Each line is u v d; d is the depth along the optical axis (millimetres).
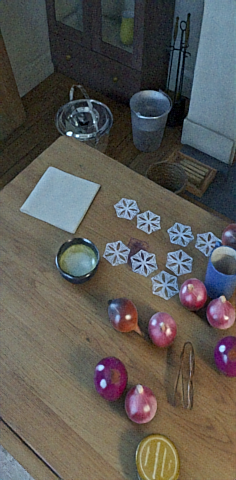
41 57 2964
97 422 876
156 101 2572
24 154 2574
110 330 1001
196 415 885
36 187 1284
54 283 1080
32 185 1295
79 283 1060
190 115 2504
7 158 2551
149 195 1270
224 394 912
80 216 1212
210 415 885
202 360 957
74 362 953
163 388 918
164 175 2343
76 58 2865
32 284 1079
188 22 2353
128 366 948
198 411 890
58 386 921
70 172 1331
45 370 942
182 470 824
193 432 865
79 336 992
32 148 2608
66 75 3082
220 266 1077
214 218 1215
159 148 2611
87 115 2494
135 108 2575
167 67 2881
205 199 2330
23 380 929
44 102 2896
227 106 2320
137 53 2529
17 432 865
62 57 2944
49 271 1103
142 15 2372
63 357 960
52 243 1159
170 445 817
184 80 2876
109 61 2697
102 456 838
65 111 2514
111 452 842
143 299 1052
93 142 2401
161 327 929
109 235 1177
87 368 945
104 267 1111
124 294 1061
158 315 957
